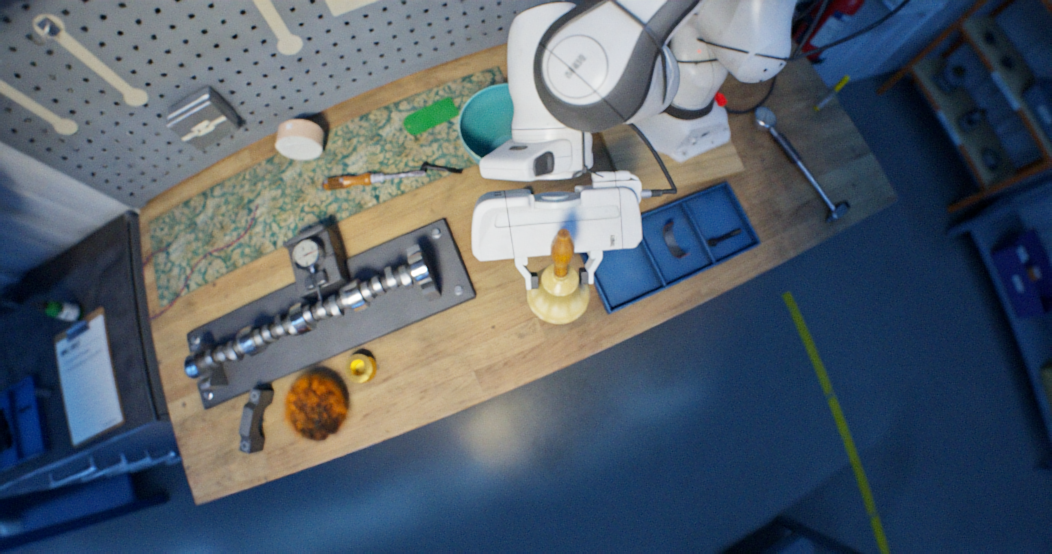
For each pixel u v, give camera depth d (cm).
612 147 84.6
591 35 27.6
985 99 167.7
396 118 86.7
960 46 167.2
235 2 51.8
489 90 75.5
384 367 74.9
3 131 43.7
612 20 26.9
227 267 78.3
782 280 174.5
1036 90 120.8
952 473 153.6
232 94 68.2
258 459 69.9
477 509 150.7
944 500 150.4
